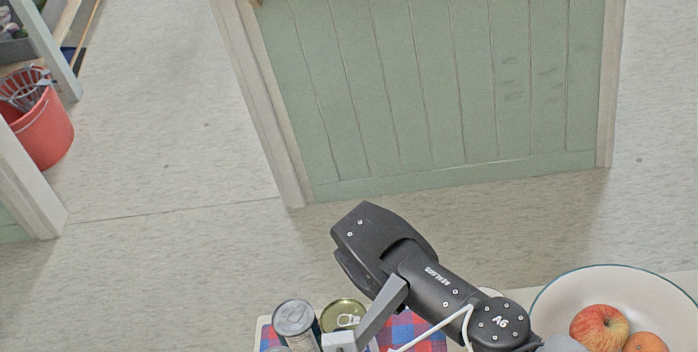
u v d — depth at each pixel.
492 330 0.782
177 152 2.784
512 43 1.994
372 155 2.296
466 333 0.796
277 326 1.117
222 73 3.089
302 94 2.125
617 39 1.978
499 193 2.334
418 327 1.184
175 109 2.976
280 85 2.102
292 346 1.120
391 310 0.844
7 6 3.341
